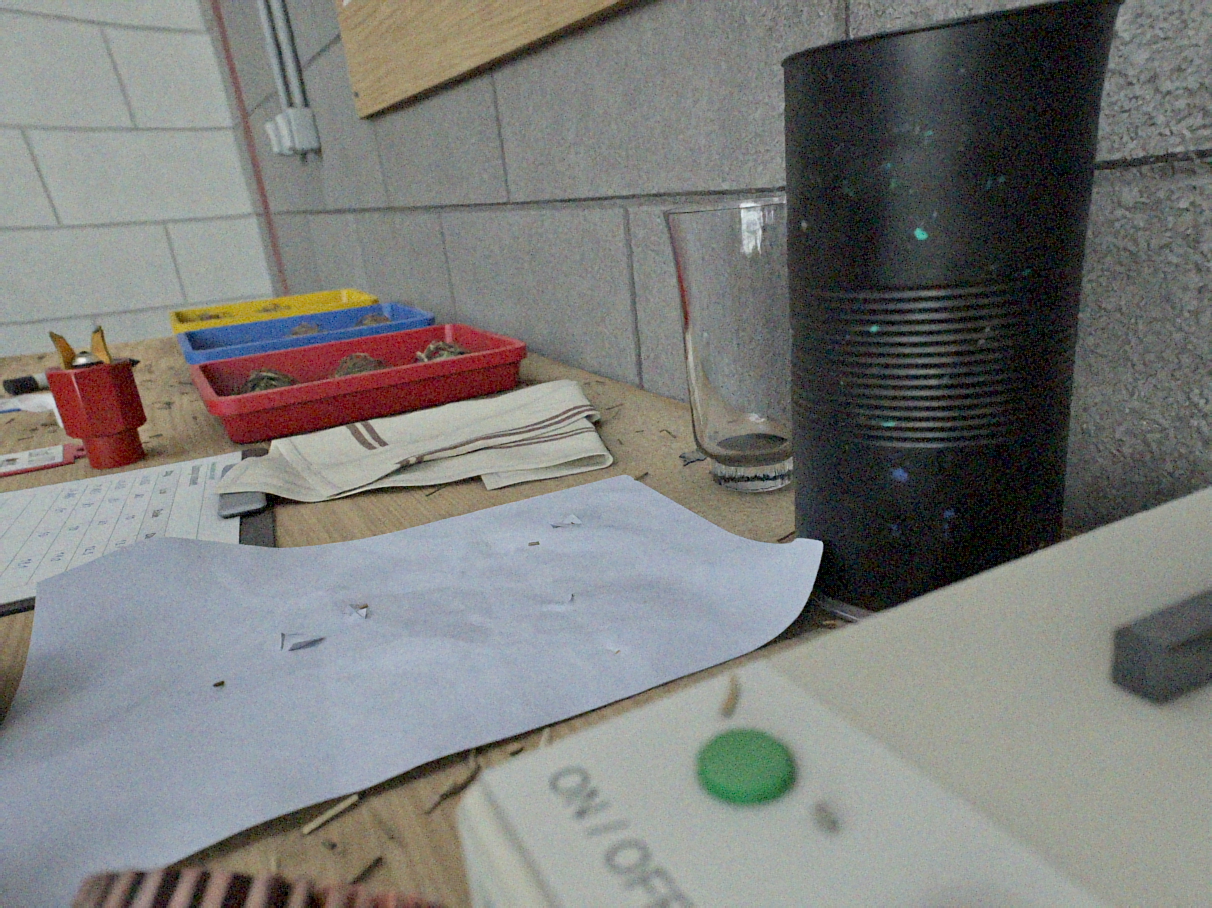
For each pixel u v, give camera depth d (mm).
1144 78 334
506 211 913
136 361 1040
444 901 222
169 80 2582
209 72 2621
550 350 897
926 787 136
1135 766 138
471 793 148
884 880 120
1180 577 193
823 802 135
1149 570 197
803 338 315
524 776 147
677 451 552
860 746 147
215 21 2411
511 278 946
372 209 1416
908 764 142
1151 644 150
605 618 343
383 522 481
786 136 305
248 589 401
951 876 120
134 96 2554
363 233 1513
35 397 798
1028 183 265
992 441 290
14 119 2458
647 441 579
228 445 672
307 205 1918
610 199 709
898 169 267
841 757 145
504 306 986
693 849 128
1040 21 251
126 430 634
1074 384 383
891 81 260
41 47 2453
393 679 314
